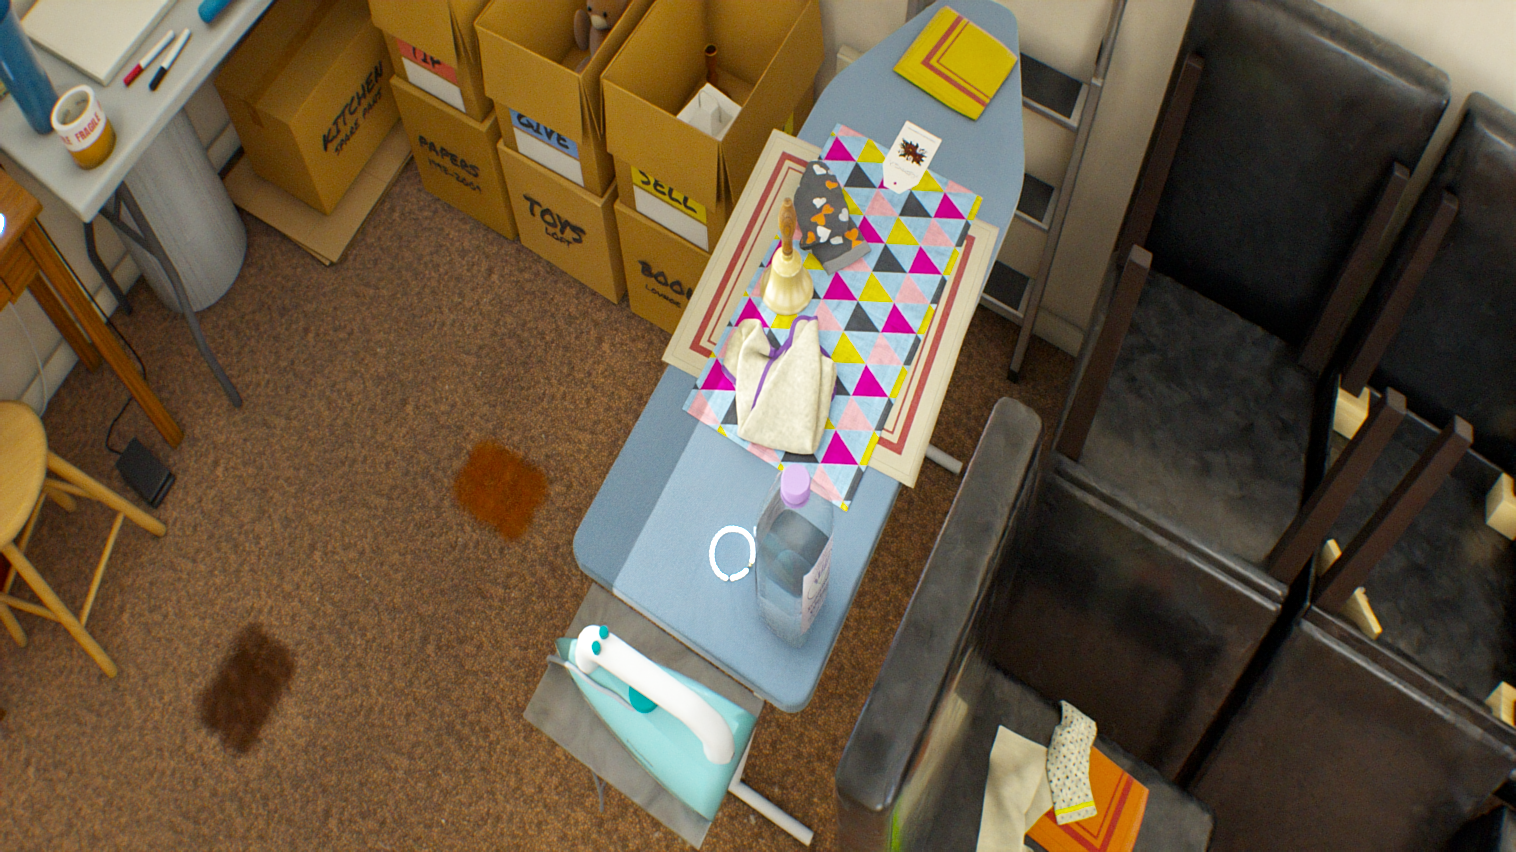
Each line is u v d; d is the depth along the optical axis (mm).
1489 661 1538
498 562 2287
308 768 2080
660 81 2270
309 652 2193
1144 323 1810
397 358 2528
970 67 1694
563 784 2071
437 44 2242
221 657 2185
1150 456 1638
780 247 1540
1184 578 1596
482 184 2568
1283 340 1827
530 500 2352
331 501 2356
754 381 1419
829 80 2381
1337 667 1518
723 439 1401
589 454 2405
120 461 2330
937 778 1276
